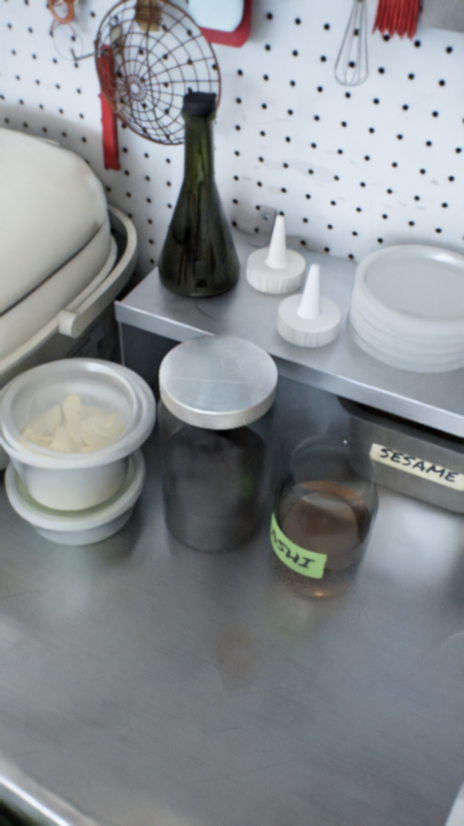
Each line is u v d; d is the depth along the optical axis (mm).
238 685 552
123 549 635
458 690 554
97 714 532
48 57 729
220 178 732
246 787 500
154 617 590
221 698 544
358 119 633
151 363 756
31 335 620
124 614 591
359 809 492
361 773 509
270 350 617
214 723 531
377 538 653
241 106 673
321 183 687
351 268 710
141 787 497
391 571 629
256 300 667
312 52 614
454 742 526
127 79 637
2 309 576
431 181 640
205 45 651
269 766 510
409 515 673
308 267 708
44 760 507
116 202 810
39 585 607
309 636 583
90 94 735
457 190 635
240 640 578
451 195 640
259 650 573
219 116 689
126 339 687
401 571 629
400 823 486
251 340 626
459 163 619
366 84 611
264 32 620
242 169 715
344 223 703
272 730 528
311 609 600
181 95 631
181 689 548
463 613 602
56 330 642
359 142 646
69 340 678
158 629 582
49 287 620
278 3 600
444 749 522
